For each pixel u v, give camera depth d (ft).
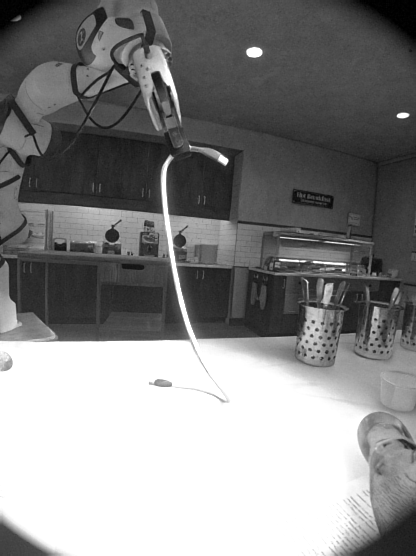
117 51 1.316
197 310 12.601
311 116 10.189
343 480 0.920
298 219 13.218
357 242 12.427
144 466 0.958
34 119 2.215
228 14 5.540
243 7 5.275
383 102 8.374
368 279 12.096
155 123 1.448
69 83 1.941
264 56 6.979
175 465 0.978
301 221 13.279
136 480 0.889
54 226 12.342
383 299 12.528
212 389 1.571
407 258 12.570
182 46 6.817
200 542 0.676
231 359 2.020
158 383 1.541
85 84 1.995
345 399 1.521
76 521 0.696
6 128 2.100
